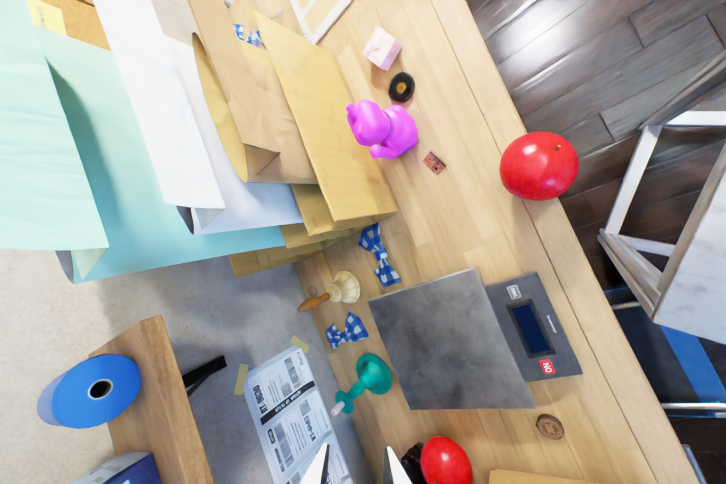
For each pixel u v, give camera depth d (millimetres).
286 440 639
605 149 1075
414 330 572
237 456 562
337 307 738
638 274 542
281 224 468
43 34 356
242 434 581
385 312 606
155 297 554
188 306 591
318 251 742
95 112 349
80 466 419
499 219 490
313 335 798
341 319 737
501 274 501
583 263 433
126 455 373
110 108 364
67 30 603
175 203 262
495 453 556
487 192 495
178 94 307
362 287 682
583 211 1138
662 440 415
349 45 605
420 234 578
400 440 686
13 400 397
